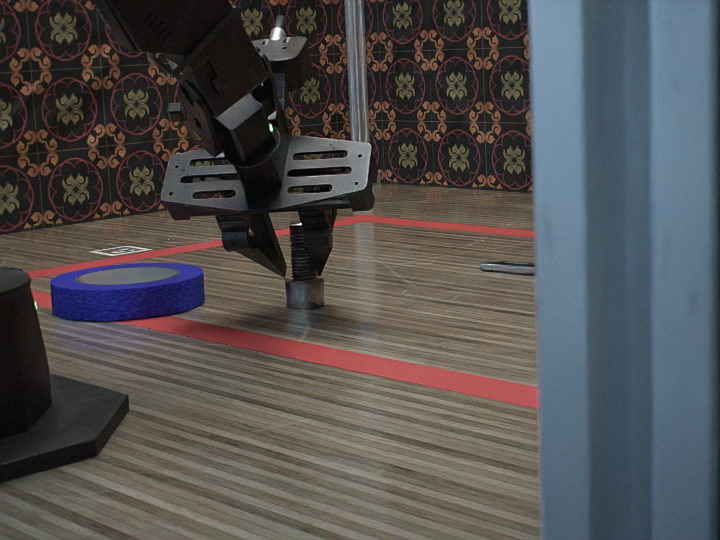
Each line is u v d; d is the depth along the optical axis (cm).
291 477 62.4
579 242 11.6
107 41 159.7
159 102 165.7
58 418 70.7
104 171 161.1
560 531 12.2
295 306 101.7
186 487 61.6
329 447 66.8
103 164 160.9
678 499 11.2
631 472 12.1
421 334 91.4
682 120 10.6
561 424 12.0
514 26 166.9
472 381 78.3
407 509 57.5
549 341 12.0
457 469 62.5
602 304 11.6
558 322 11.9
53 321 101.4
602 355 11.7
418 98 180.6
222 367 84.5
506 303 100.5
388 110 185.0
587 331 11.7
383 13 182.9
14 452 65.0
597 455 11.8
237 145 89.3
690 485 11.1
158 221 157.7
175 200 94.7
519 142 169.1
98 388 76.7
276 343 90.5
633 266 11.7
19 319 68.5
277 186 93.5
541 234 11.9
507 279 110.3
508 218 146.8
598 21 11.2
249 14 174.1
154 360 87.2
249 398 76.8
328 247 97.7
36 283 118.6
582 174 11.4
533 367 80.9
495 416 70.9
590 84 11.3
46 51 154.2
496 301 101.5
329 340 90.8
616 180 11.6
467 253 124.4
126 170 163.3
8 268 74.3
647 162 11.5
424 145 181.1
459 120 175.8
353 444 67.1
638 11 11.3
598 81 11.3
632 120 11.5
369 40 185.7
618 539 12.1
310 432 69.5
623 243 11.7
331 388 78.2
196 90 84.3
